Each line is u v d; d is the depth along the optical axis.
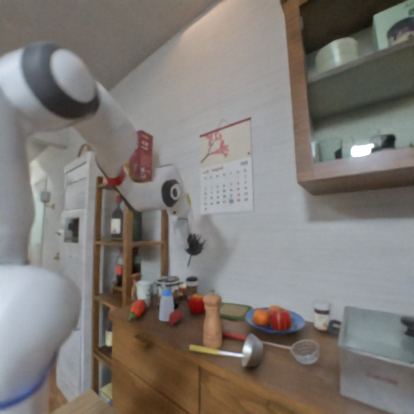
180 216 0.811
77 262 1.332
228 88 1.074
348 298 0.693
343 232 0.718
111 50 1.500
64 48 0.268
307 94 0.562
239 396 0.477
